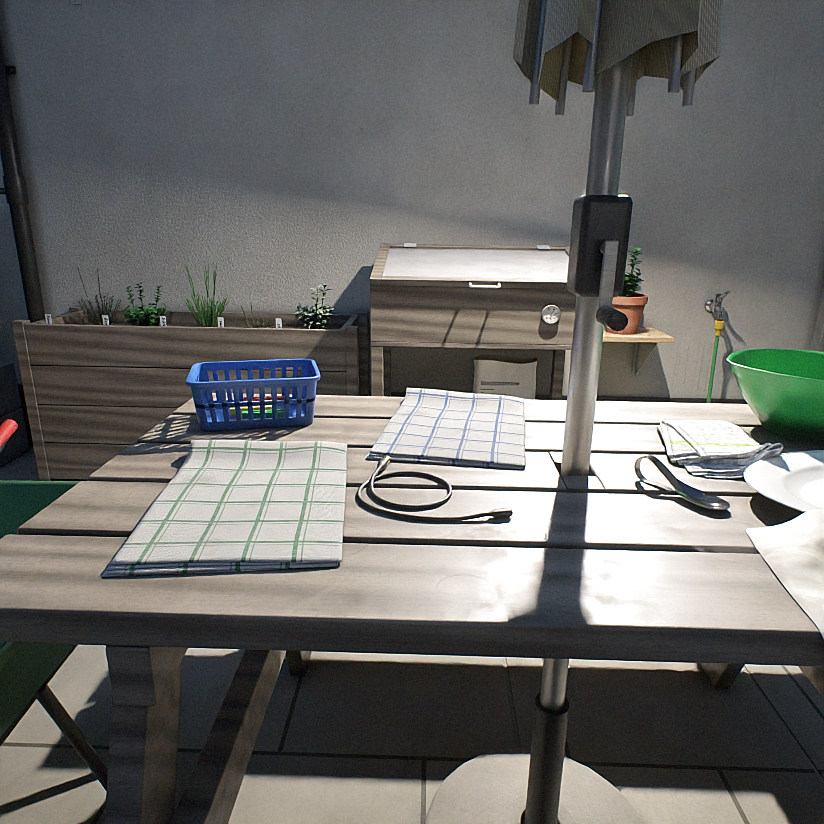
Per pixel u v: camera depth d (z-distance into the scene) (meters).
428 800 1.185
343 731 1.342
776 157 2.529
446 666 1.542
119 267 2.731
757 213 2.594
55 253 2.721
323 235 2.667
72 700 1.417
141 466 0.854
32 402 2.453
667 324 2.740
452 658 1.571
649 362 2.792
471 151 2.553
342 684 1.478
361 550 0.645
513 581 0.594
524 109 2.501
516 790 1.127
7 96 2.483
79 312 2.696
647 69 0.802
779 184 2.558
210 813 0.721
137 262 2.722
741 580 0.601
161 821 0.681
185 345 2.372
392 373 2.839
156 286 2.478
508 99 2.492
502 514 0.715
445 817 1.099
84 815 1.146
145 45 2.470
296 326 2.730
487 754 1.237
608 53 0.640
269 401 0.998
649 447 0.954
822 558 0.613
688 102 0.723
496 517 0.716
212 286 2.744
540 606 0.556
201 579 0.590
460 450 0.909
